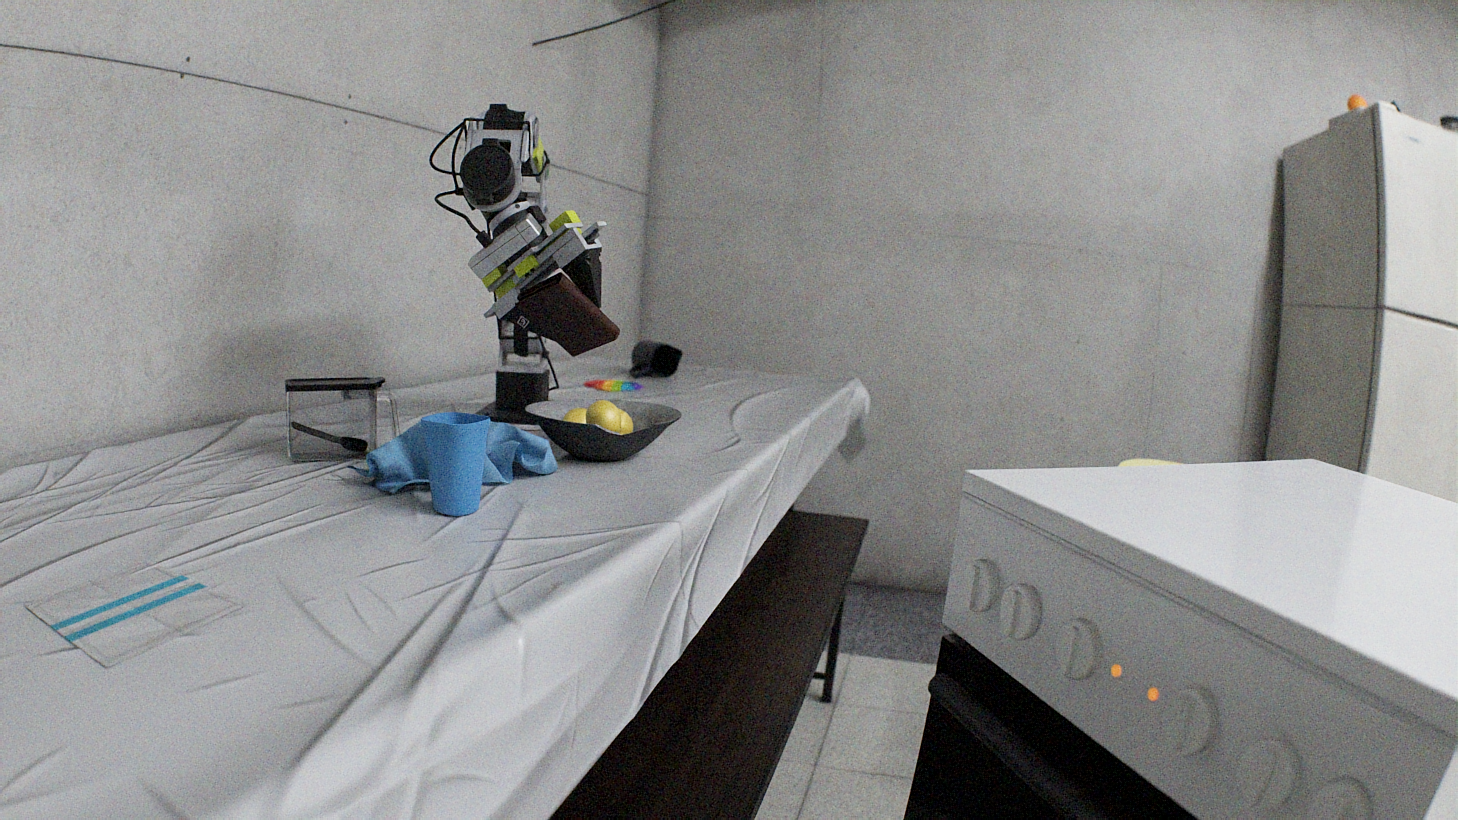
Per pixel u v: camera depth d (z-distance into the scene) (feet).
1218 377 7.677
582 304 3.023
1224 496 1.985
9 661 1.121
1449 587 1.116
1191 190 7.478
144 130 2.802
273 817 0.908
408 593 1.948
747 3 8.574
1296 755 0.994
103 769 0.932
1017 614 1.867
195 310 3.364
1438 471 4.726
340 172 4.297
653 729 3.184
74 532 1.924
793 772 5.230
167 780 0.961
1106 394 8.101
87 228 2.596
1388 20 6.094
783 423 4.809
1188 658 1.322
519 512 2.754
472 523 2.587
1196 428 7.829
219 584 1.800
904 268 8.555
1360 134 4.952
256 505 2.494
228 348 3.632
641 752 2.997
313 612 1.738
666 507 2.853
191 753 1.063
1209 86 7.193
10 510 1.958
